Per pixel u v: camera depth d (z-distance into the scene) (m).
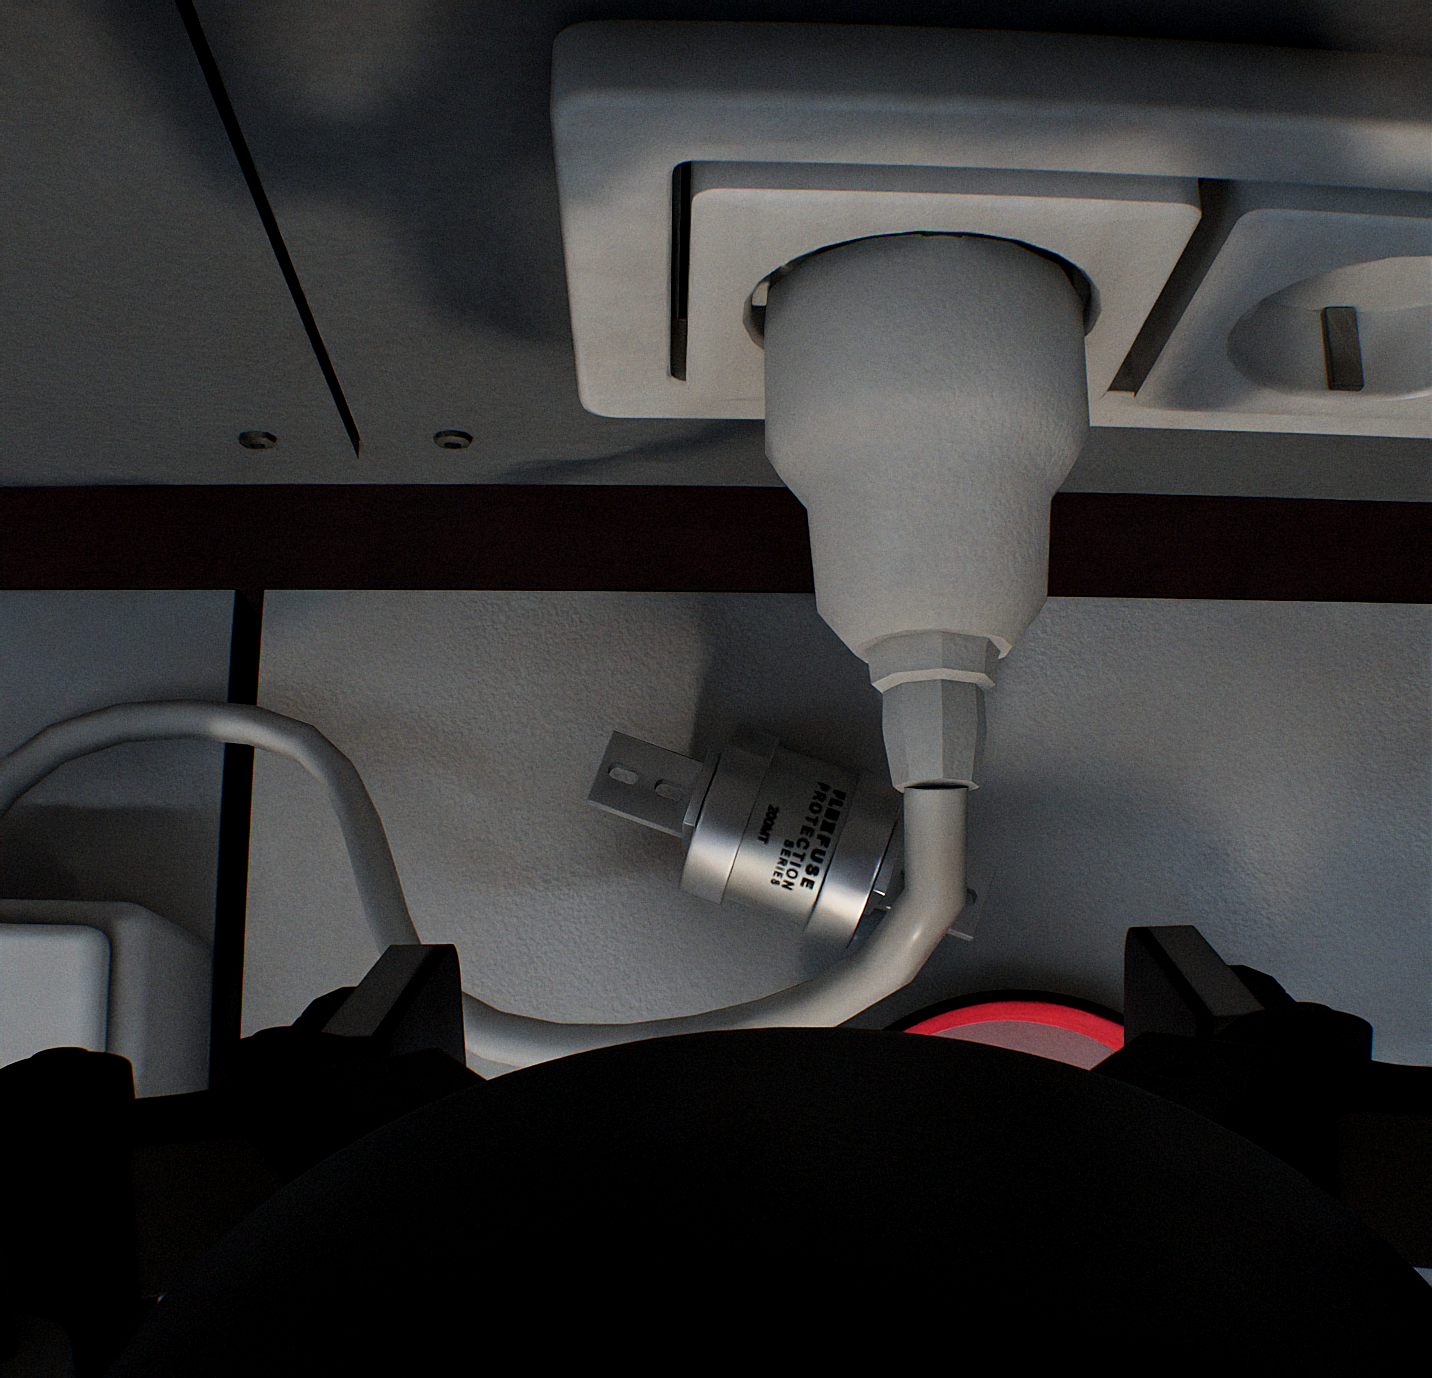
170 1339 0.066
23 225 0.214
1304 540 0.537
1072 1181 0.064
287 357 0.253
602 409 0.249
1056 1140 0.068
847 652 0.335
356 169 0.205
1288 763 0.333
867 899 0.298
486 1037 0.253
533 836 0.326
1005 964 0.323
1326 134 0.179
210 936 0.320
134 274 0.228
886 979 0.207
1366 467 0.291
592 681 0.332
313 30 0.178
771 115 0.178
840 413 0.198
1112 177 0.190
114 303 0.235
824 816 0.300
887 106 0.177
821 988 0.214
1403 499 0.310
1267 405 0.238
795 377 0.202
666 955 0.322
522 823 0.326
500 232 0.220
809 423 0.201
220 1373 0.058
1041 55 0.178
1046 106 0.177
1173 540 0.539
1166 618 0.338
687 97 0.176
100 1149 0.149
